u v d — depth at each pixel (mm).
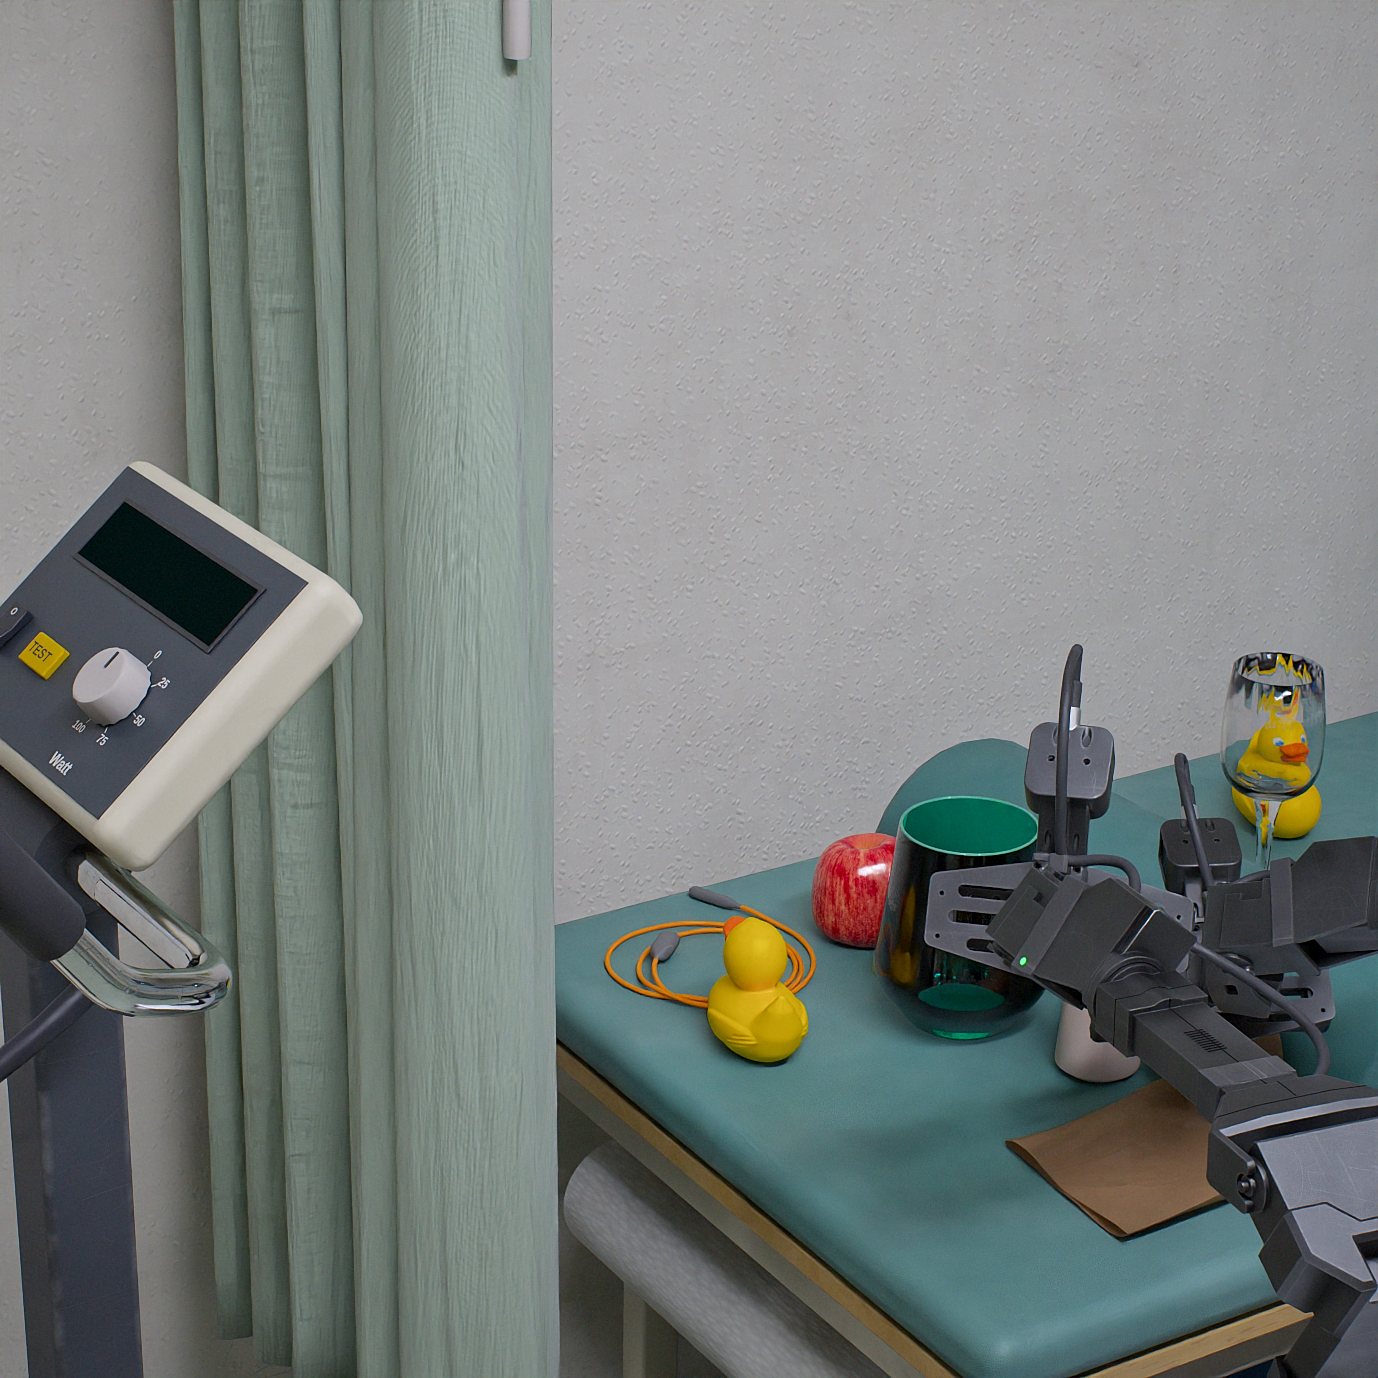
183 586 1693
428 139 1882
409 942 2087
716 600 2529
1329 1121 1610
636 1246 2430
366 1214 2207
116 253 2181
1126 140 2589
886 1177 2162
